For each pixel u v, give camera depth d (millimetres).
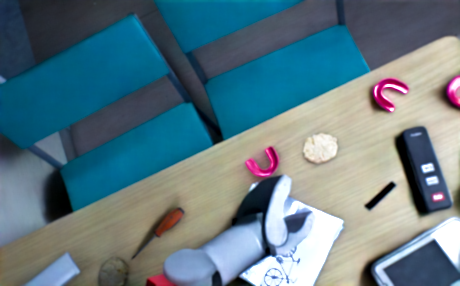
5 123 1271
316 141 1052
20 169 1564
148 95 2069
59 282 1034
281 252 761
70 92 1268
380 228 975
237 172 1080
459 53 1056
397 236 963
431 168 967
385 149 1024
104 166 1496
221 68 2033
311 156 1045
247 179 1070
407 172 999
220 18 1283
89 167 1505
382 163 1016
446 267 903
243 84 1482
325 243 977
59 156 1889
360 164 1026
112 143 1508
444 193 950
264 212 769
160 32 2160
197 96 2015
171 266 681
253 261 747
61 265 1037
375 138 1036
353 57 1430
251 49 2031
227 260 712
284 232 773
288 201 1016
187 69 2068
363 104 1067
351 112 1067
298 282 967
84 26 2266
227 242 730
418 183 971
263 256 761
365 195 1003
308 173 1044
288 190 805
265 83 1467
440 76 1049
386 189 996
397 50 1887
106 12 2264
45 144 1820
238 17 1296
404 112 1041
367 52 1912
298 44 1477
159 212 1090
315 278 963
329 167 1038
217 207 1064
